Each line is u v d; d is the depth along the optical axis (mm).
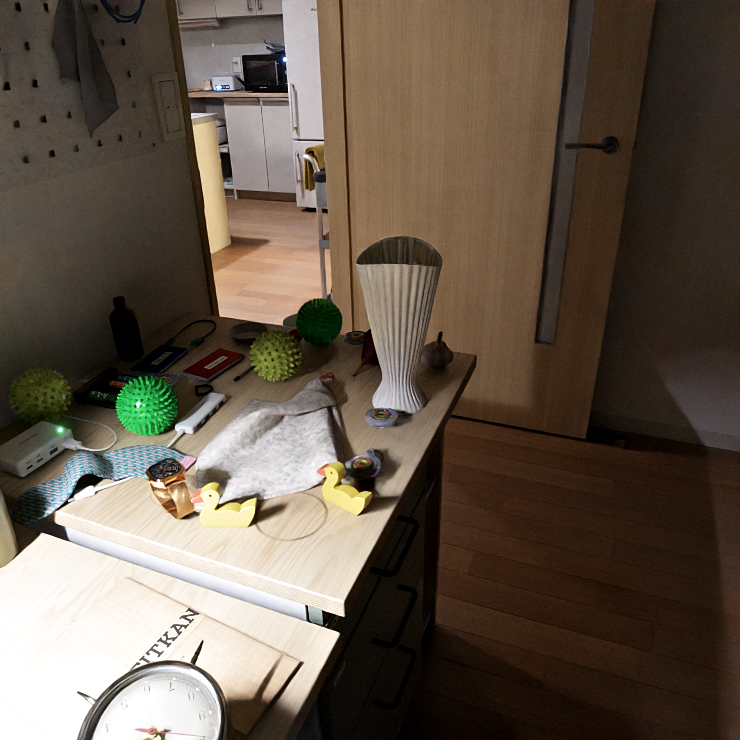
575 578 1612
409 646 1153
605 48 1604
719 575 1603
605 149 1668
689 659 1389
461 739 1246
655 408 2117
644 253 1906
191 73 5556
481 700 1321
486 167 1857
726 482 1934
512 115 1764
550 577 1618
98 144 1045
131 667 598
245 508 732
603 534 1751
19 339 961
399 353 914
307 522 752
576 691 1331
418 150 1910
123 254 1142
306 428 920
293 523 751
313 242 4297
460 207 1941
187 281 1330
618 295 1994
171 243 1262
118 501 794
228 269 3842
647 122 1744
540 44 1656
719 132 1688
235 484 813
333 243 2205
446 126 1846
